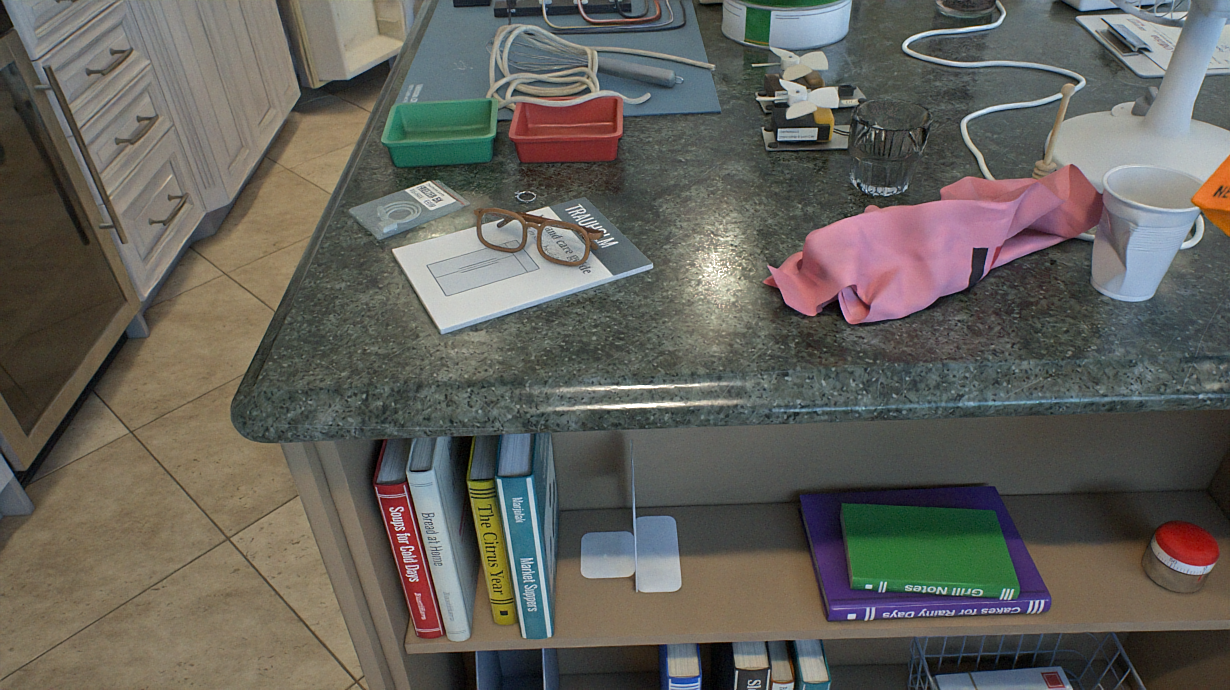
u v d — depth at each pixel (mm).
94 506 1864
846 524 1060
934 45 1269
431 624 999
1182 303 773
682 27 1359
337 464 814
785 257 852
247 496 1869
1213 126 994
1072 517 1122
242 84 2796
